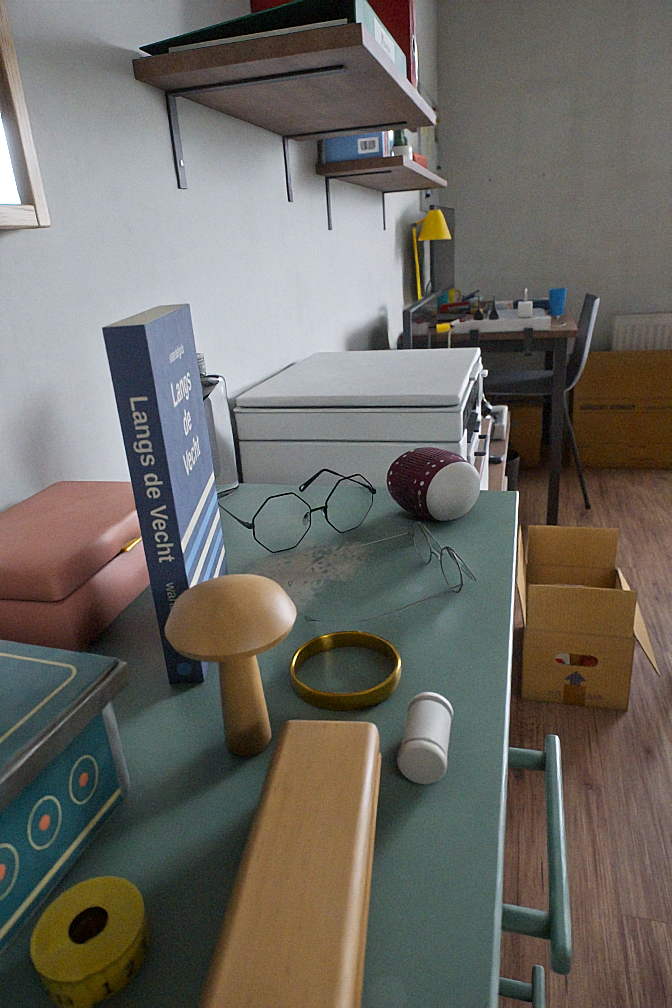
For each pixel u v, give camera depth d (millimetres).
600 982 999
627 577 2136
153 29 797
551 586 1482
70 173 662
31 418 621
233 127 1019
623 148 3049
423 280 2924
